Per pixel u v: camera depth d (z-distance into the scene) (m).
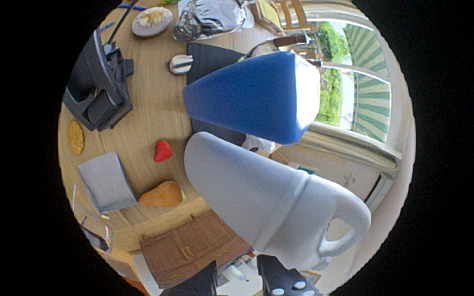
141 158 0.181
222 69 0.074
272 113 0.055
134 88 0.139
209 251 0.706
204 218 1.114
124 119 0.140
